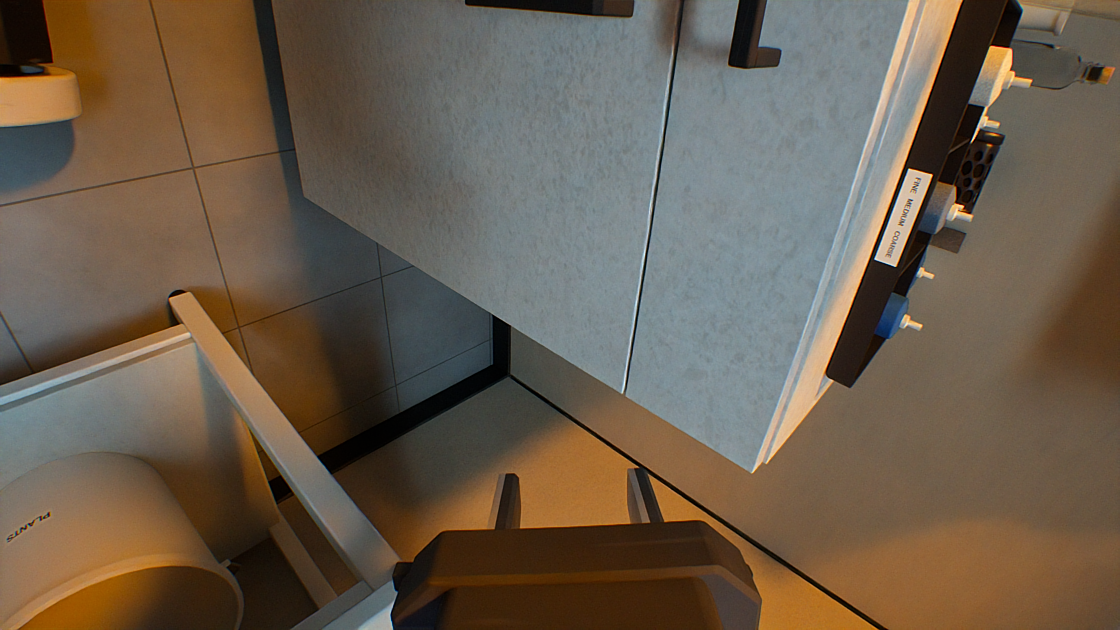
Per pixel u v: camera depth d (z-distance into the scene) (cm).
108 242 74.5
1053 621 70.4
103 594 72.5
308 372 109.7
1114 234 53.2
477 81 46.7
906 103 29.1
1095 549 63.9
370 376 122.5
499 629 14.3
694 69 32.4
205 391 77.9
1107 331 56.3
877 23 24.7
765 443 39.1
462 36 46.0
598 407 128.4
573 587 15.7
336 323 110.1
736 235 34.5
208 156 80.0
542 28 39.5
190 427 78.3
